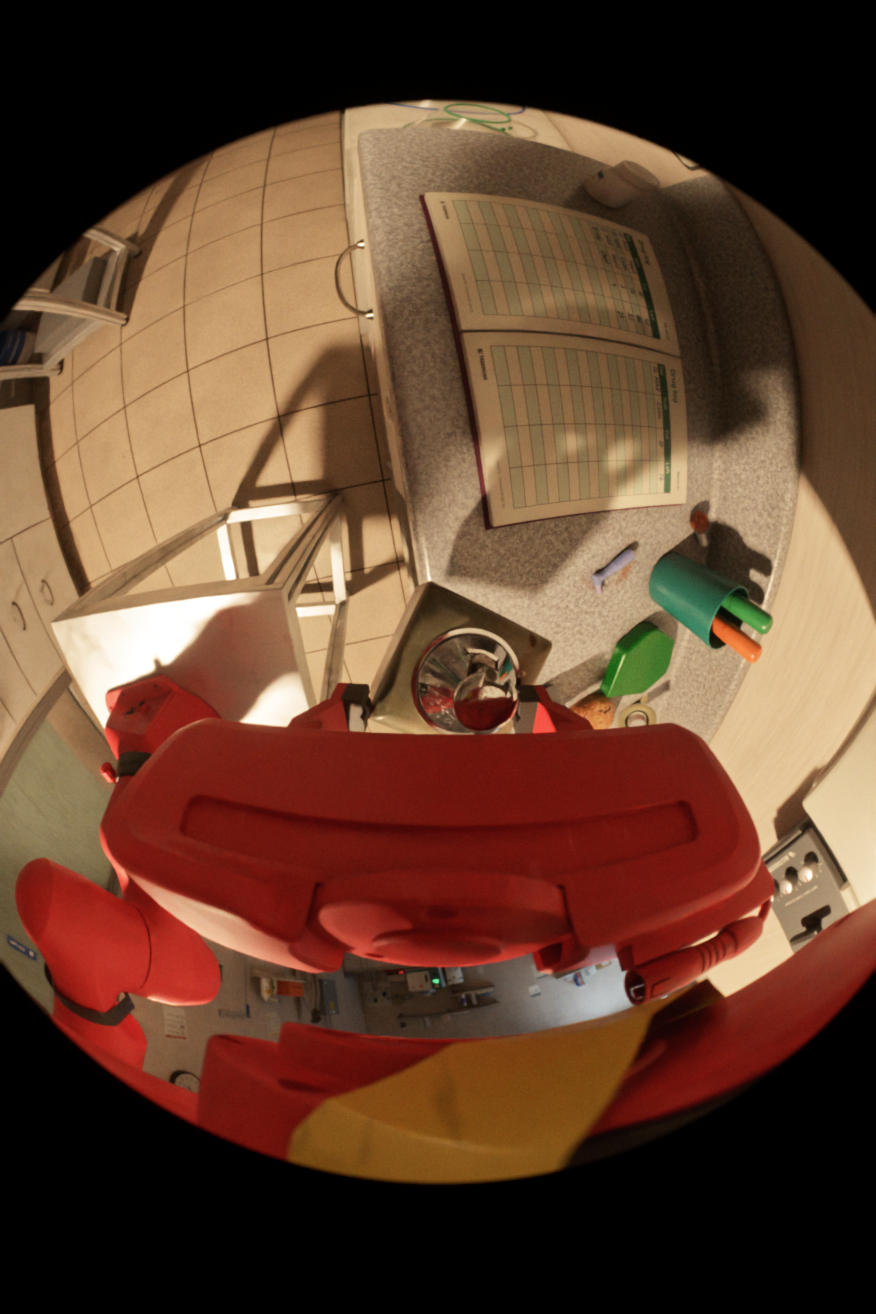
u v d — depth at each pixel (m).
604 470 0.226
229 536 0.888
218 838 0.064
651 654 0.337
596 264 0.120
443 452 0.212
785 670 0.227
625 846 0.066
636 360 0.174
